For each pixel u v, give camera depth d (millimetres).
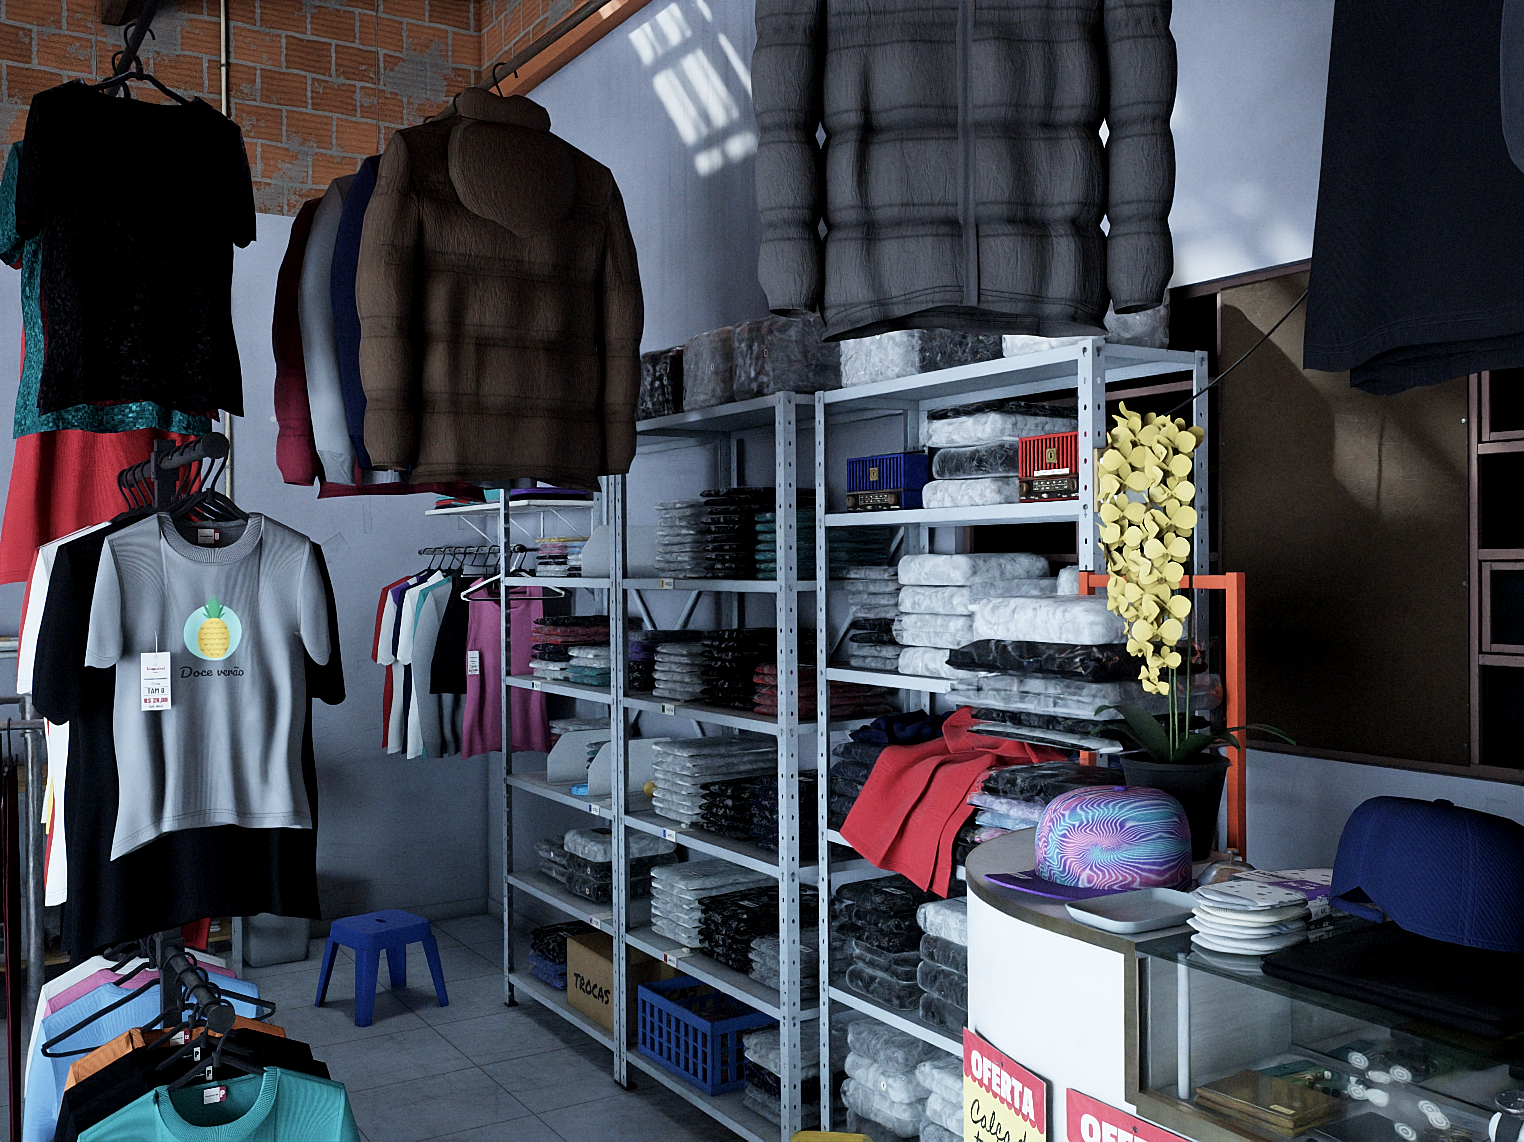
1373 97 1218
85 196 2498
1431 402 2441
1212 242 2810
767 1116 3605
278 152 5782
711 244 4517
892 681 3150
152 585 2092
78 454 2968
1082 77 1617
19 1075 3123
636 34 4951
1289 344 2687
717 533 3898
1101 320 1652
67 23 5366
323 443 2957
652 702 3973
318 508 5872
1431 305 1158
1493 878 1179
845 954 3545
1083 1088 1479
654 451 4774
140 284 2549
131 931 2155
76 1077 2321
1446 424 2418
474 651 5115
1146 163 1611
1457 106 1137
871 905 3216
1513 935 1180
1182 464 1737
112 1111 2159
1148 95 1610
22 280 2757
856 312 1635
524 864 5915
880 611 3275
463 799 6210
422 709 5245
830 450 3958
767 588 3445
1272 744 2736
